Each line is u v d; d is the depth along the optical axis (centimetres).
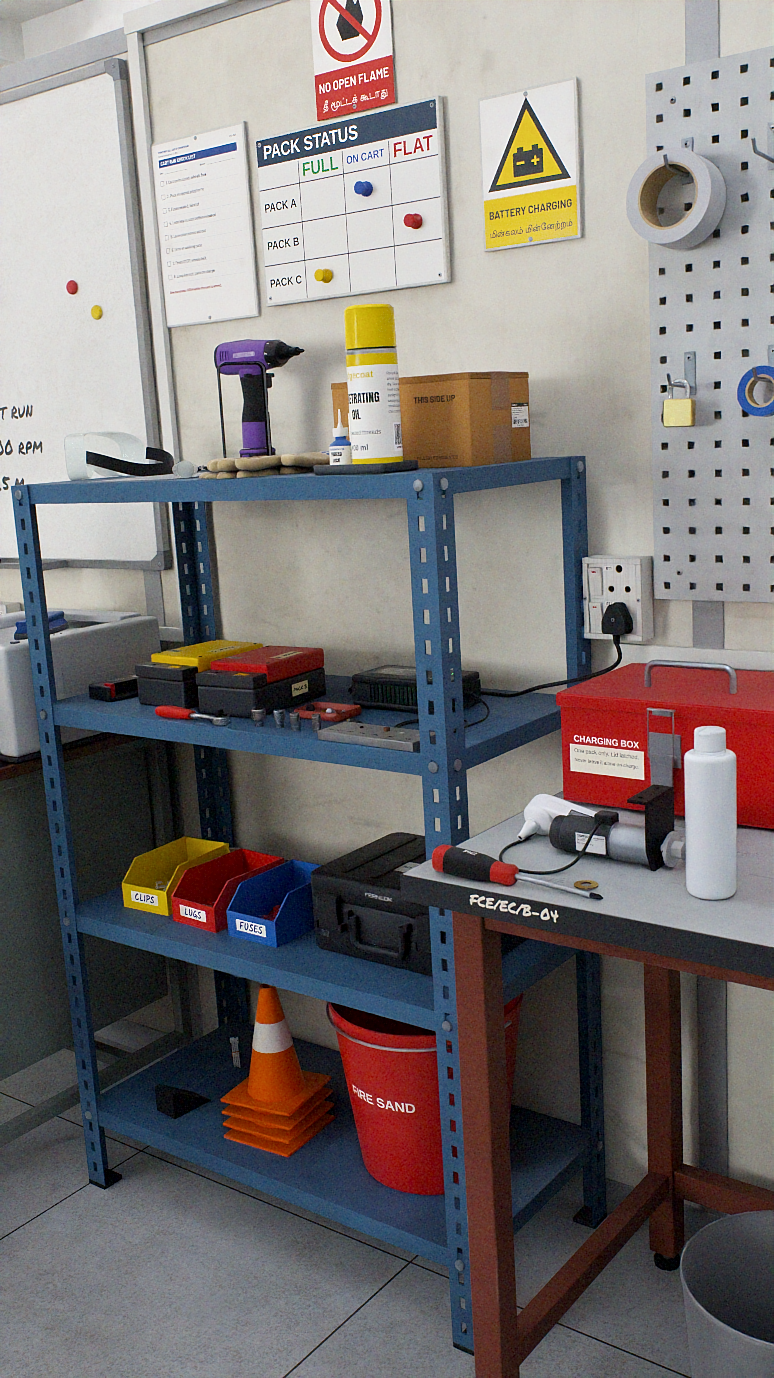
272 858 215.3
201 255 221.9
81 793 233.0
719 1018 191.0
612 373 182.0
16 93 239.7
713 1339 144.5
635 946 126.3
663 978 185.5
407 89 192.9
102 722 201.7
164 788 245.5
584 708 159.9
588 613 186.9
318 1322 188.3
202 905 204.3
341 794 227.5
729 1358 143.0
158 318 229.5
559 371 186.9
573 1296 169.2
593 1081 201.7
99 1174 224.8
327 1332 186.1
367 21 194.0
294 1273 199.5
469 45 185.5
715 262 170.0
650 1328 183.1
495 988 146.9
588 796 162.0
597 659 192.1
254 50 208.2
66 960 218.6
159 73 220.9
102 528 249.3
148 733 195.8
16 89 239.6
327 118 201.6
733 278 167.5
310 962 190.3
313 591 222.5
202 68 215.2
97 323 239.4
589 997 198.6
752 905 127.7
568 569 190.3
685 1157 199.5
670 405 171.4
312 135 202.7
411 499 158.4
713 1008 191.2
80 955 221.4
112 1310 193.5
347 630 219.6
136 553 245.0
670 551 179.9
